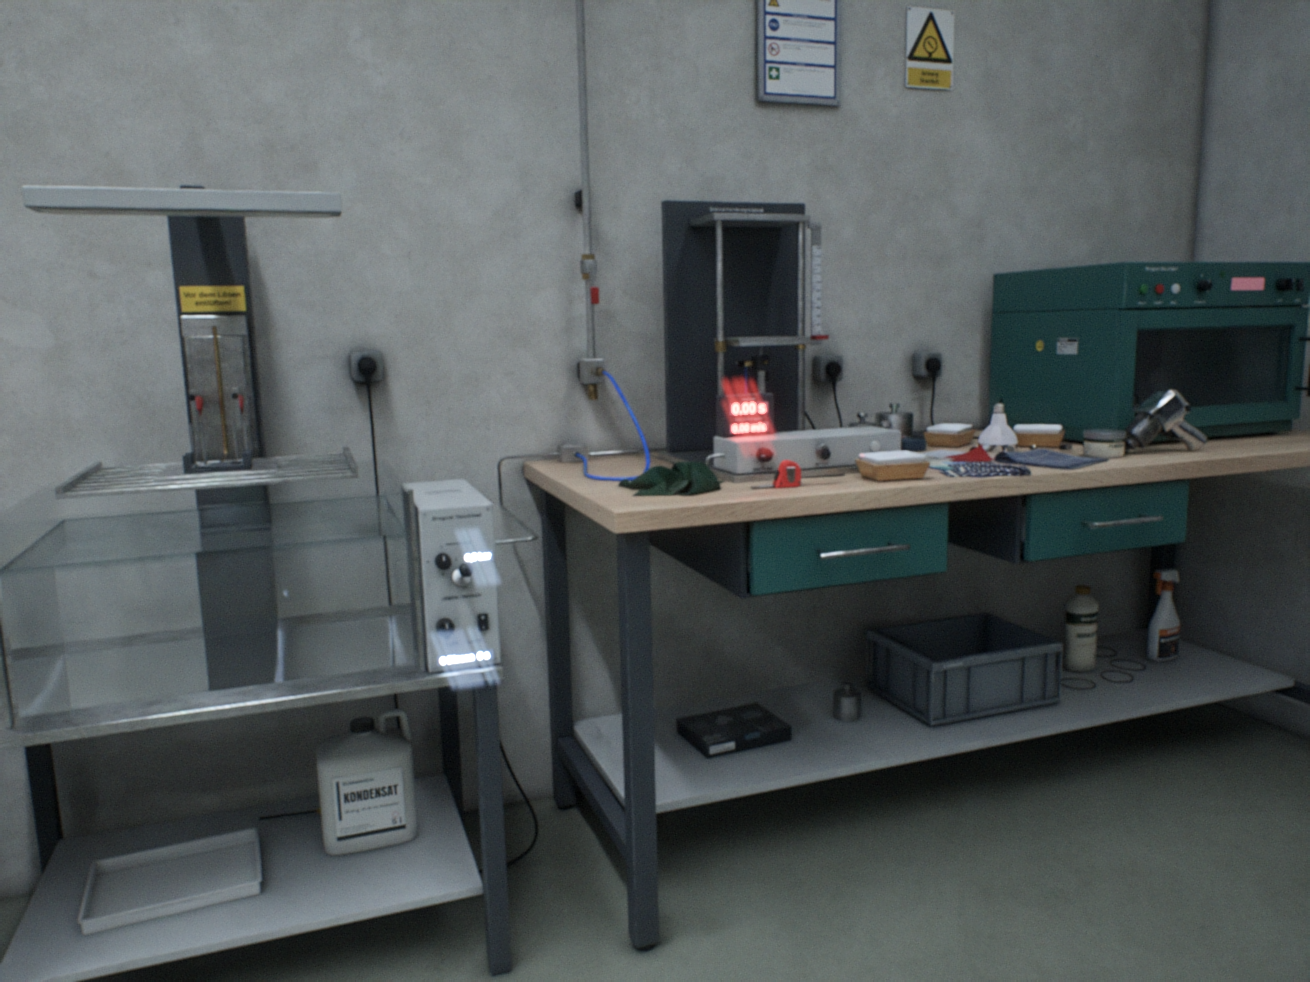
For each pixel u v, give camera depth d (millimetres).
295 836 2076
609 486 2008
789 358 2486
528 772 2555
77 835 2204
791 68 2500
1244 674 2733
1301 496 2792
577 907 2084
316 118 2153
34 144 1983
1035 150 2804
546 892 2142
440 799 2226
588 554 2522
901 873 2184
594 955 1923
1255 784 2558
